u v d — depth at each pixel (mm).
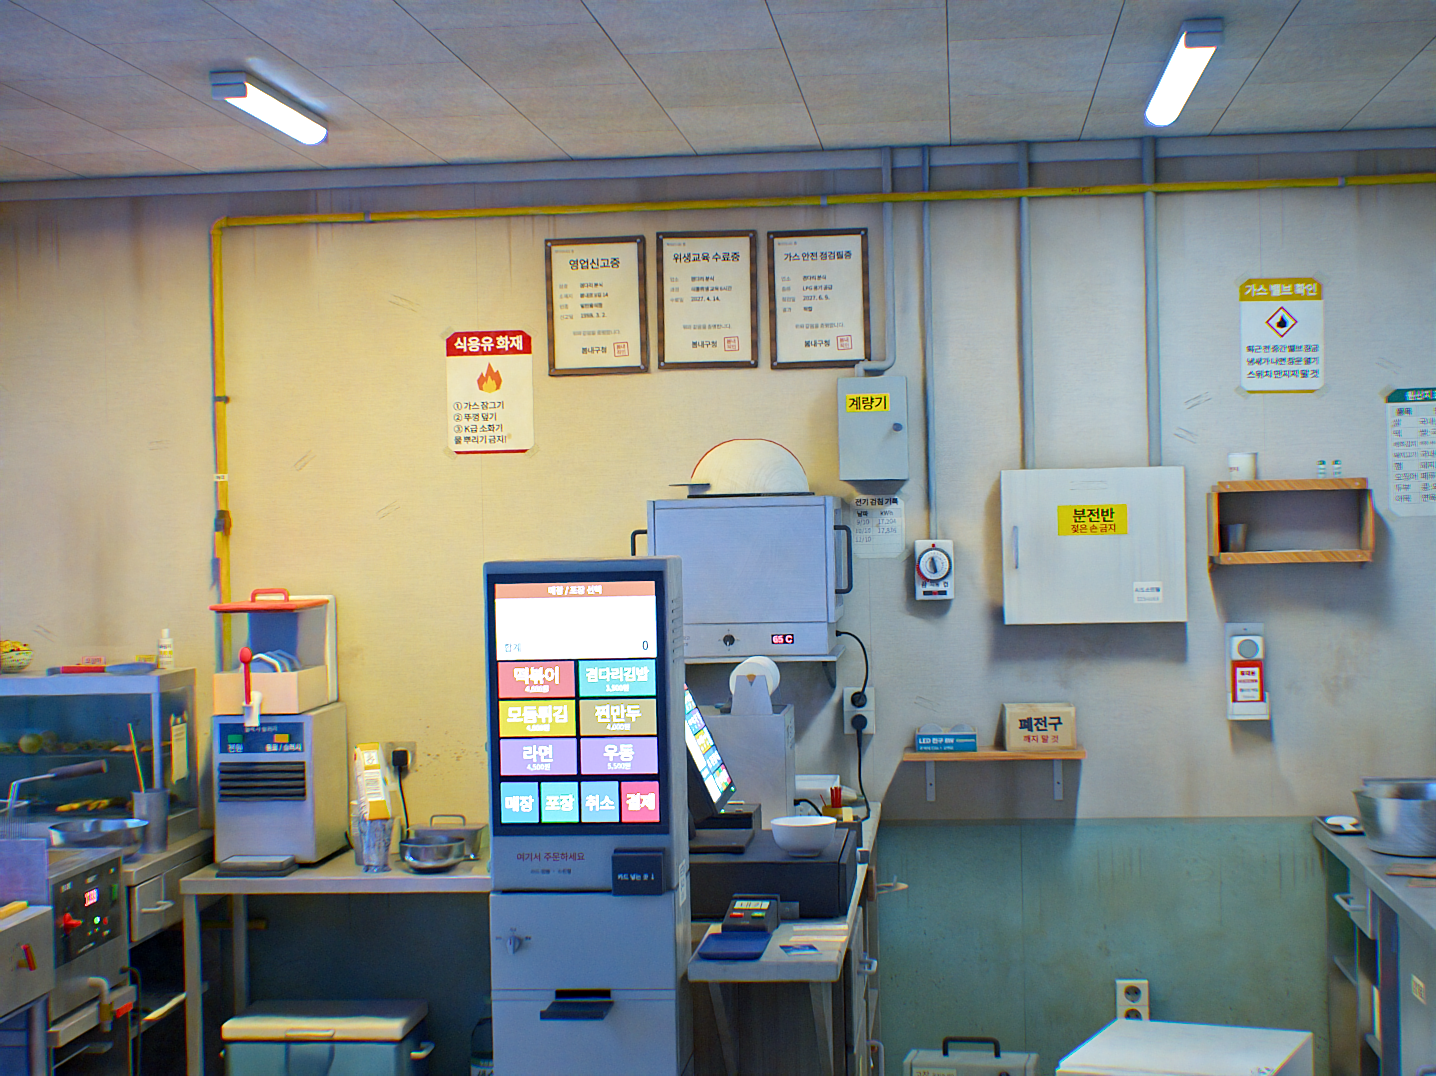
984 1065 5445
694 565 5342
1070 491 5552
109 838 5251
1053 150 5626
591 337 5751
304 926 5847
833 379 5700
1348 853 5075
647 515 5351
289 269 5831
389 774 5821
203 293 5854
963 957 5686
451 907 5810
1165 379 5621
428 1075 5821
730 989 3956
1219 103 5138
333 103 4882
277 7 3954
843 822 4935
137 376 5873
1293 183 5541
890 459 5580
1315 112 5289
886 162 5640
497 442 5783
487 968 5803
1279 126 5478
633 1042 3803
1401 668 5574
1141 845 5640
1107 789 5646
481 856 5585
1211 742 5620
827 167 5680
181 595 5869
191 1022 5403
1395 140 5546
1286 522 5597
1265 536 5602
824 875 4093
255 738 5508
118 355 5877
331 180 5802
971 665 5675
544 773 3826
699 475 5464
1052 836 5661
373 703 5823
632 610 3810
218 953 5854
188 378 5860
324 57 4392
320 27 4123
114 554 5885
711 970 3732
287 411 5836
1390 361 5568
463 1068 5812
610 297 5745
